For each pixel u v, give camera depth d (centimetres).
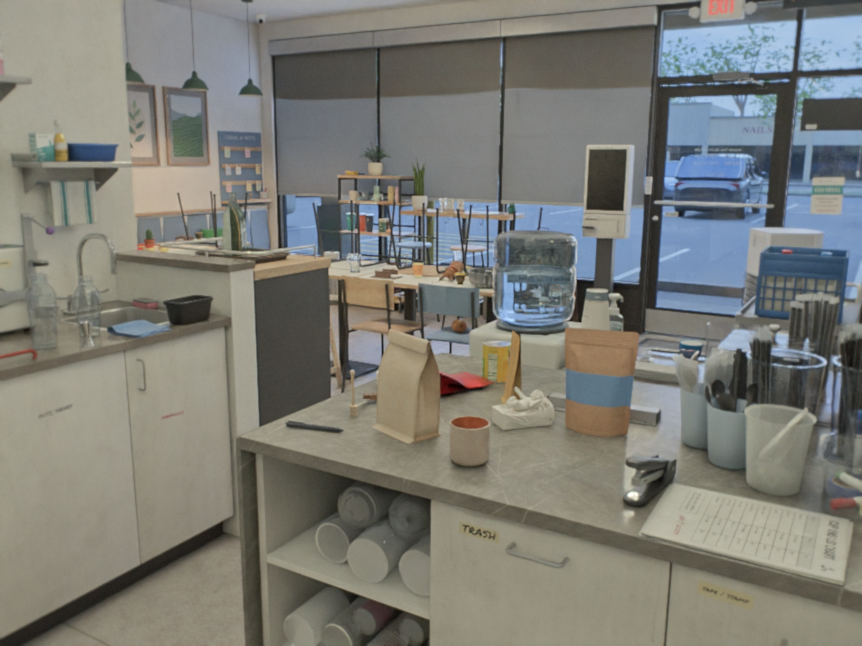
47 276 296.5
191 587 273.9
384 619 174.8
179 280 303.2
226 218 328.5
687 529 124.9
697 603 122.1
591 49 658.4
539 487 141.4
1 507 223.0
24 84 280.5
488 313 487.0
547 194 700.0
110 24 307.9
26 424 226.9
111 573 259.1
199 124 777.4
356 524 168.8
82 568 249.0
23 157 282.1
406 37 737.7
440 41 722.8
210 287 295.0
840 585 109.4
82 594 250.1
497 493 138.7
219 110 799.8
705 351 618.8
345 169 809.4
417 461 153.2
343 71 790.8
